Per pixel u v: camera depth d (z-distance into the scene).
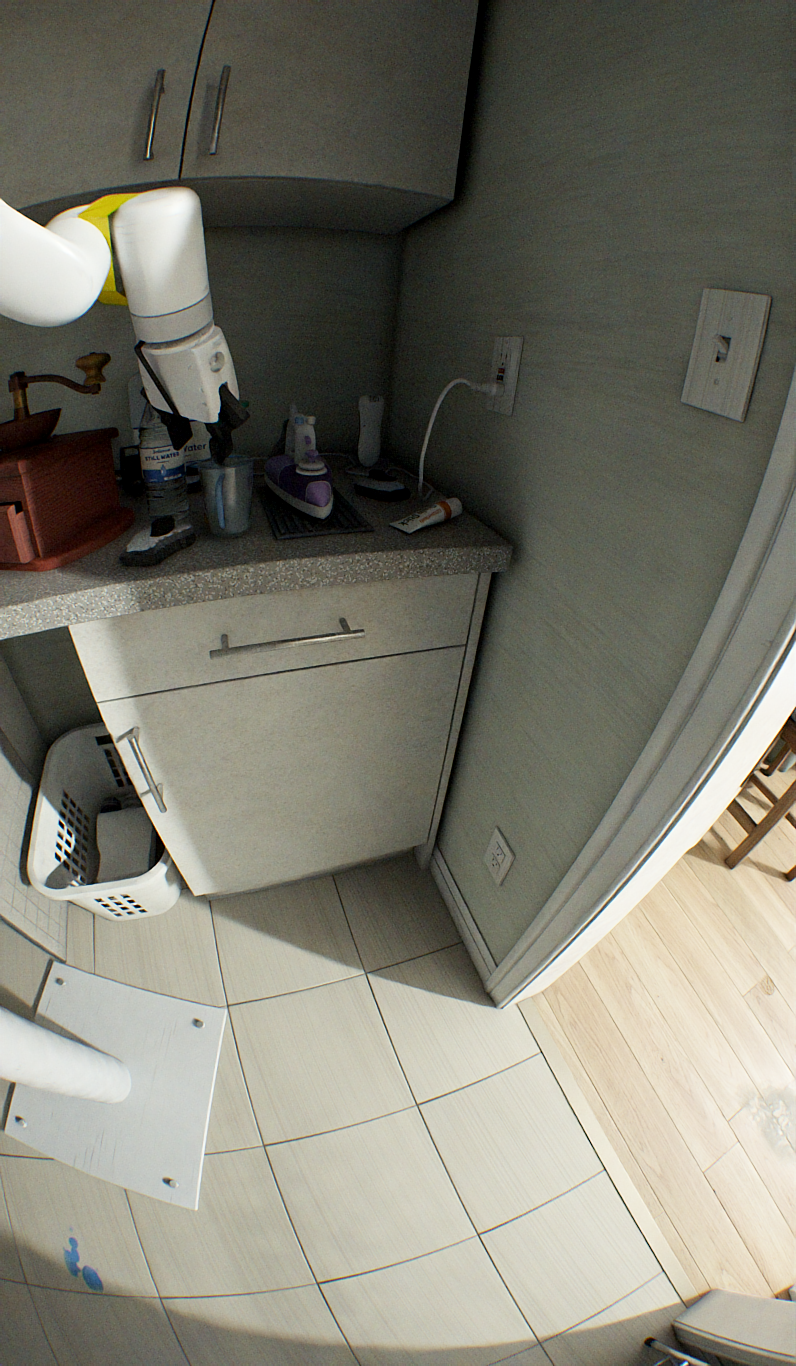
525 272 0.451
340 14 0.185
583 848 0.587
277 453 0.690
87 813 1.120
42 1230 0.296
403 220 0.608
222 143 0.325
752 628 0.313
